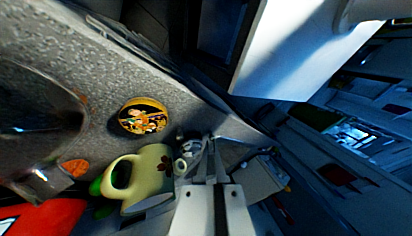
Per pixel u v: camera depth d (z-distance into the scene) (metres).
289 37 0.152
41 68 0.100
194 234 0.083
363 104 2.947
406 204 0.966
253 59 0.153
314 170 1.477
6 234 0.145
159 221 0.413
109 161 0.221
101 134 0.172
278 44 0.152
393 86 1.608
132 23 0.621
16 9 0.077
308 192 0.779
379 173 1.109
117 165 0.240
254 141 0.548
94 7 0.381
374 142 7.224
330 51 0.216
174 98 0.180
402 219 0.960
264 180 0.673
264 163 0.705
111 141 0.189
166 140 0.250
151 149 0.225
